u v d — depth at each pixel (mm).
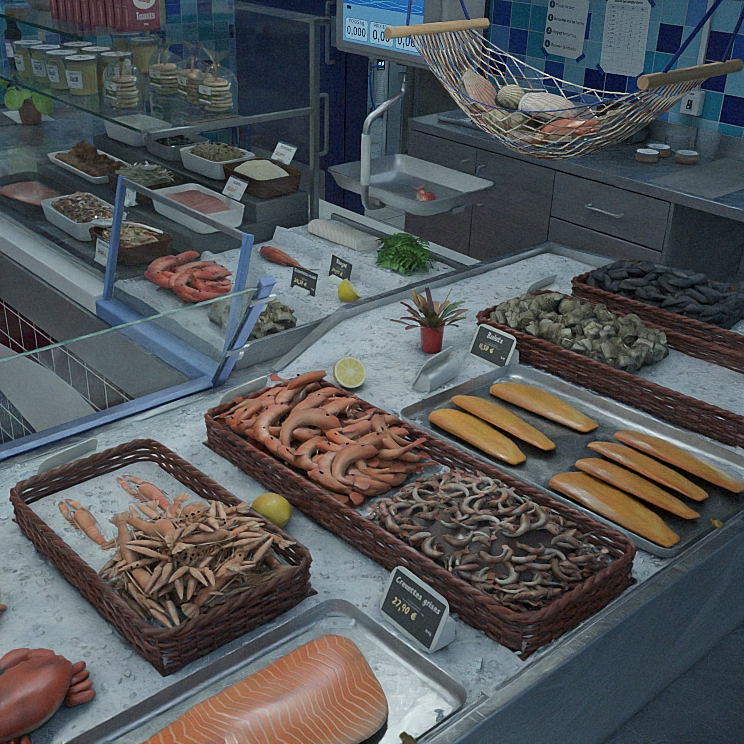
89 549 1267
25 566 1267
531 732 1035
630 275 2049
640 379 1646
